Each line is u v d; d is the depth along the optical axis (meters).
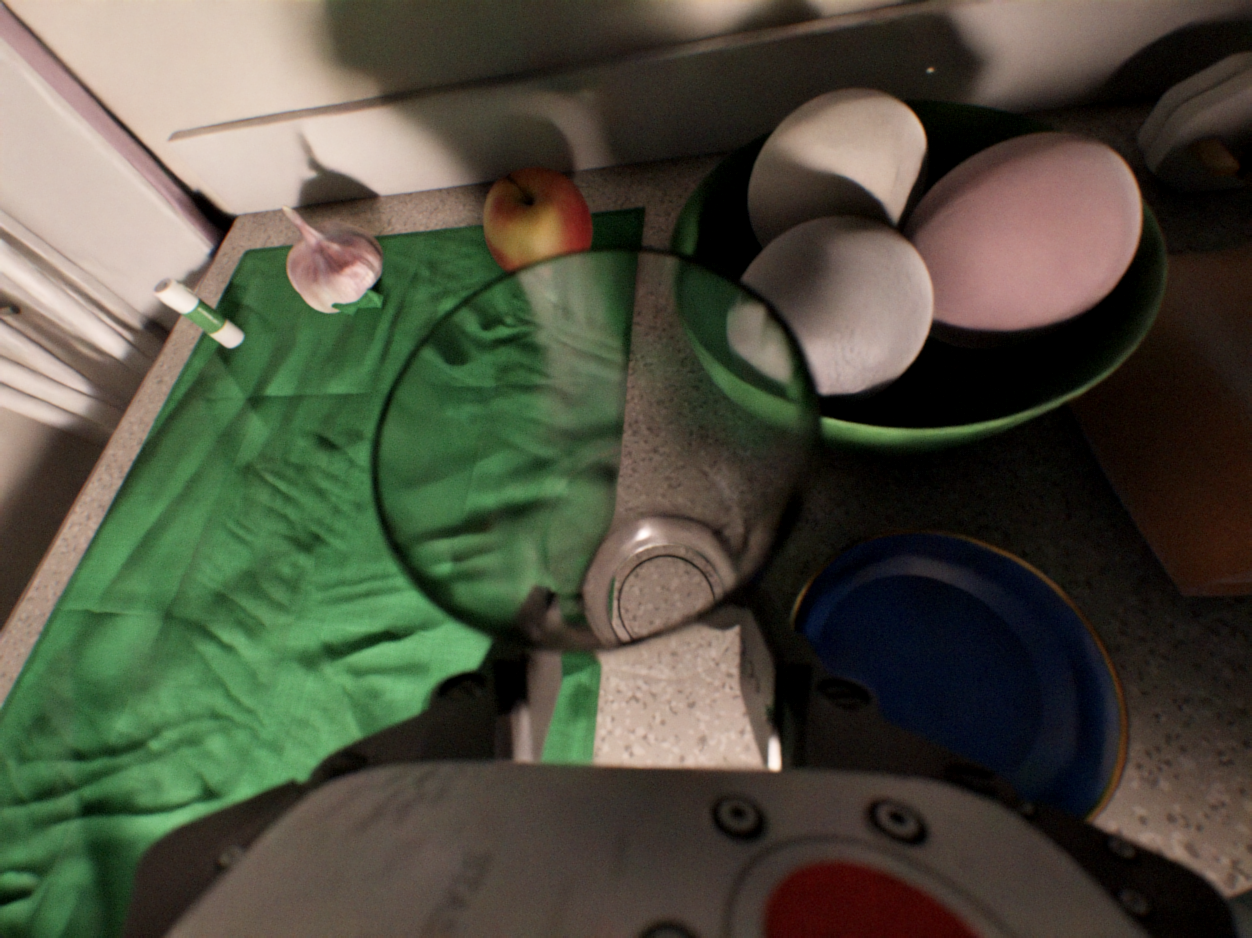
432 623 0.228
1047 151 0.156
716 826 0.057
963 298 0.173
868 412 0.228
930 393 0.225
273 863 0.055
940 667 0.181
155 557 0.274
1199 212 0.243
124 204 0.373
